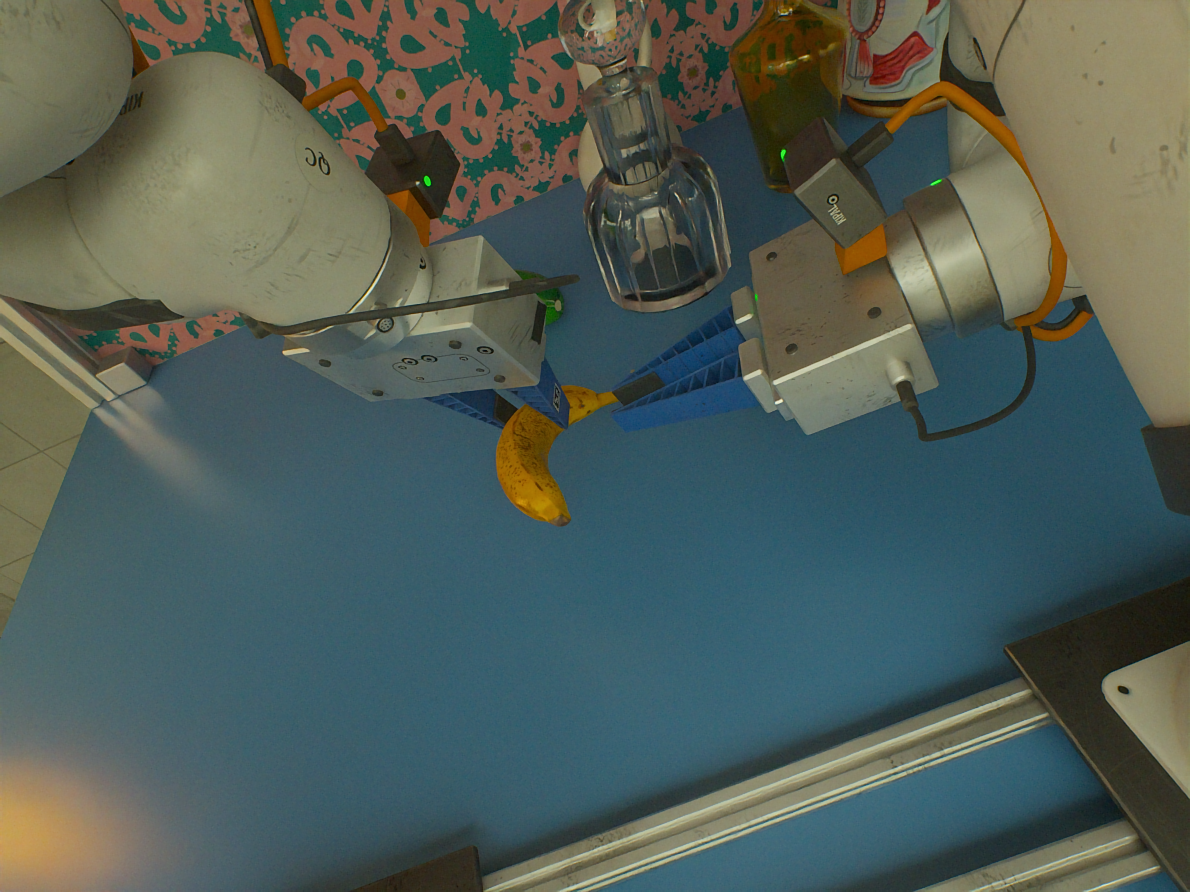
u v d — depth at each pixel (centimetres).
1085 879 27.6
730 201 68.8
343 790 42.3
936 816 32.1
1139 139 10.1
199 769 46.5
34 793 49.6
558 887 33.4
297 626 51.7
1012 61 12.2
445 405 43.7
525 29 69.7
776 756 35.9
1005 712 32.2
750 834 33.8
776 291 37.5
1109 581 36.1
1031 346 33.0
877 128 30.4
